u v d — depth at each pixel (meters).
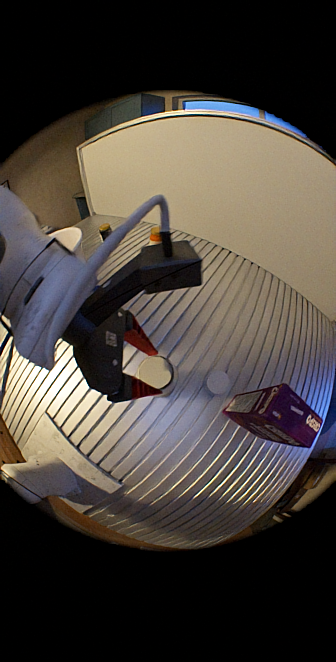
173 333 0.453
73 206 1.311
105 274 0.578
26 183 0.498
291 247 0.437
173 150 0.351
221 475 0.238
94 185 0.706
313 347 0.414
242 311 0.497
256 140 0.150
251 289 0.556
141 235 0.724
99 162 0.507
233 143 0.216
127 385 0.156
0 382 0.319
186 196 0.551
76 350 0.136
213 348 0.430
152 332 0.463
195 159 0.361
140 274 0.099
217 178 0.401
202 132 0.217
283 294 0.555
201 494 0.203
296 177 0.191
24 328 0.053
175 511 0.163
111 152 0.423
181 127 0.216
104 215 0.936
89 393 0.359
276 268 0.563
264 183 0.307
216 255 0.641
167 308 0.495
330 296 0.412
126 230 0.056
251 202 0.411
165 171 0.472
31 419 0.280
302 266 0.454
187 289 0.536
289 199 0.291
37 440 0.233
